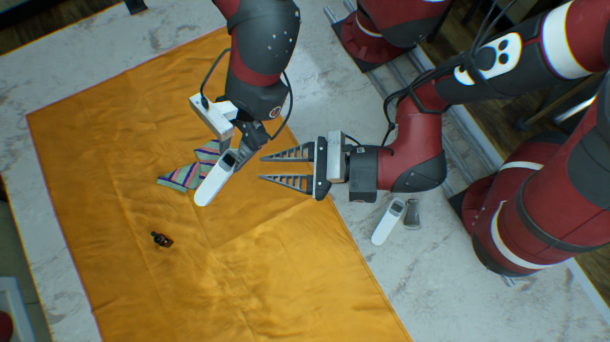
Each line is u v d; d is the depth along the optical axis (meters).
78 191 1.011
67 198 1.006
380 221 0.949
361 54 1.080
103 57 1.134
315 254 0.957
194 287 0.936
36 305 1.451
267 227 0.978
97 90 1.101
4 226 1.507
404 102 0.647
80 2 2.219
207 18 1.171
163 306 0.923
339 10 1.175
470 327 0.903
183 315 0.917
